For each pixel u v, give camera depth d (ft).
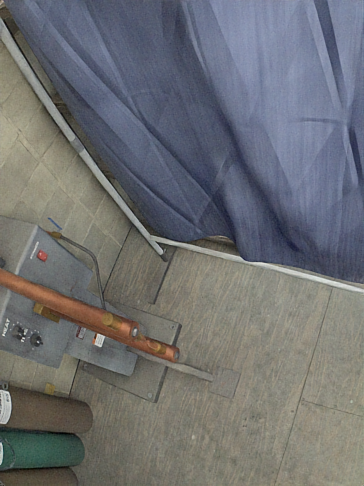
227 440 5.831
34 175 4.033
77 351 4.334
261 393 6.052
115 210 6.292
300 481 5.631
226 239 6.846
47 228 4.647
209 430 5.878
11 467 3.756
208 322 6.403
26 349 3.152
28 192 4.025
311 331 6.335
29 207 4.147
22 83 3.107
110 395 6.036
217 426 5.898
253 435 5.855
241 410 5.974
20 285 2.460
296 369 6.158
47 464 4.594
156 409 5.974
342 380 6.095
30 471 4.380
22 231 2.952
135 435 5.837
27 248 2.913
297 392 6.051
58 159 4.406
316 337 6.305
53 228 4.783
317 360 6.195
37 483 4.336
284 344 6.279
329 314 6.413
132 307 6.338
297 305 6.466
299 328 6.352
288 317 6.409
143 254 6.803
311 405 5.987
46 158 4.151
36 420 4.273
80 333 4.334
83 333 4.401
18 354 3.038
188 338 6.326
